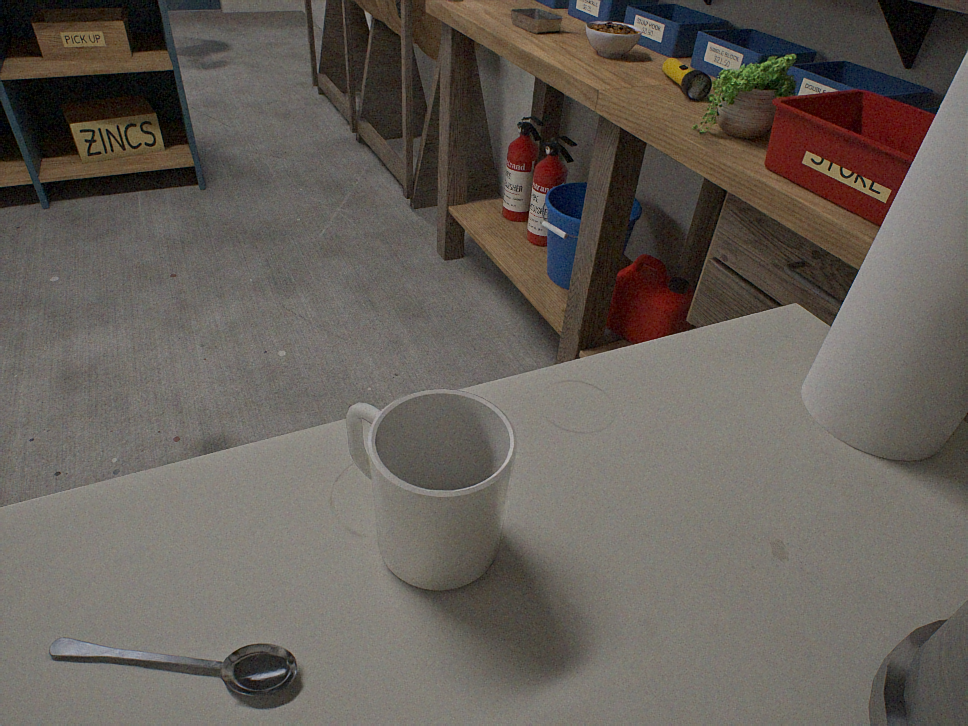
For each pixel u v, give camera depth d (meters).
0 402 1.701
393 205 2.745
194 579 0.380
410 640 0.359
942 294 0.413
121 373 1.819
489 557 0.383
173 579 0.379
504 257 2.020
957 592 0.405
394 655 0.352
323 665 0.345
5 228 2.401
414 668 0.347
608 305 1.616
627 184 1.404
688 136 1.096
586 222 1.493
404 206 2.744
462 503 0.329
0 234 2.365
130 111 2.643
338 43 3.696
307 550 0.400
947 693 0.292
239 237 2.454
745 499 0.454
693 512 0.442
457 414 0.392
